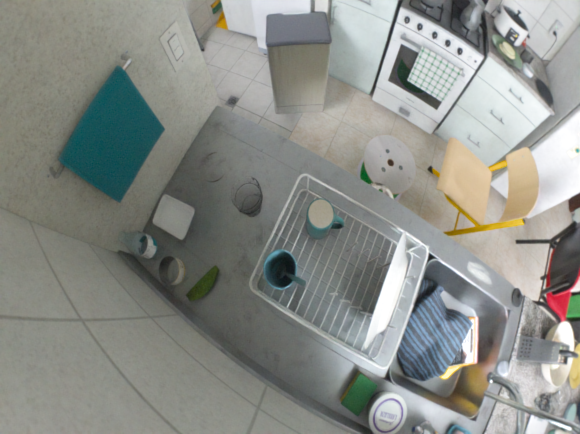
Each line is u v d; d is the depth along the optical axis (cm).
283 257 61.9
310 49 130.1
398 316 61.0
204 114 78.6
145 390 24.8
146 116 49.2
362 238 67.3
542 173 107.2
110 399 18.8
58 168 32.7
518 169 96.0
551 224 147.8
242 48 211.9
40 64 23.0
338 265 65.8
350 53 157.3
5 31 13.6
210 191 73.6
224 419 30.5
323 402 56.4
